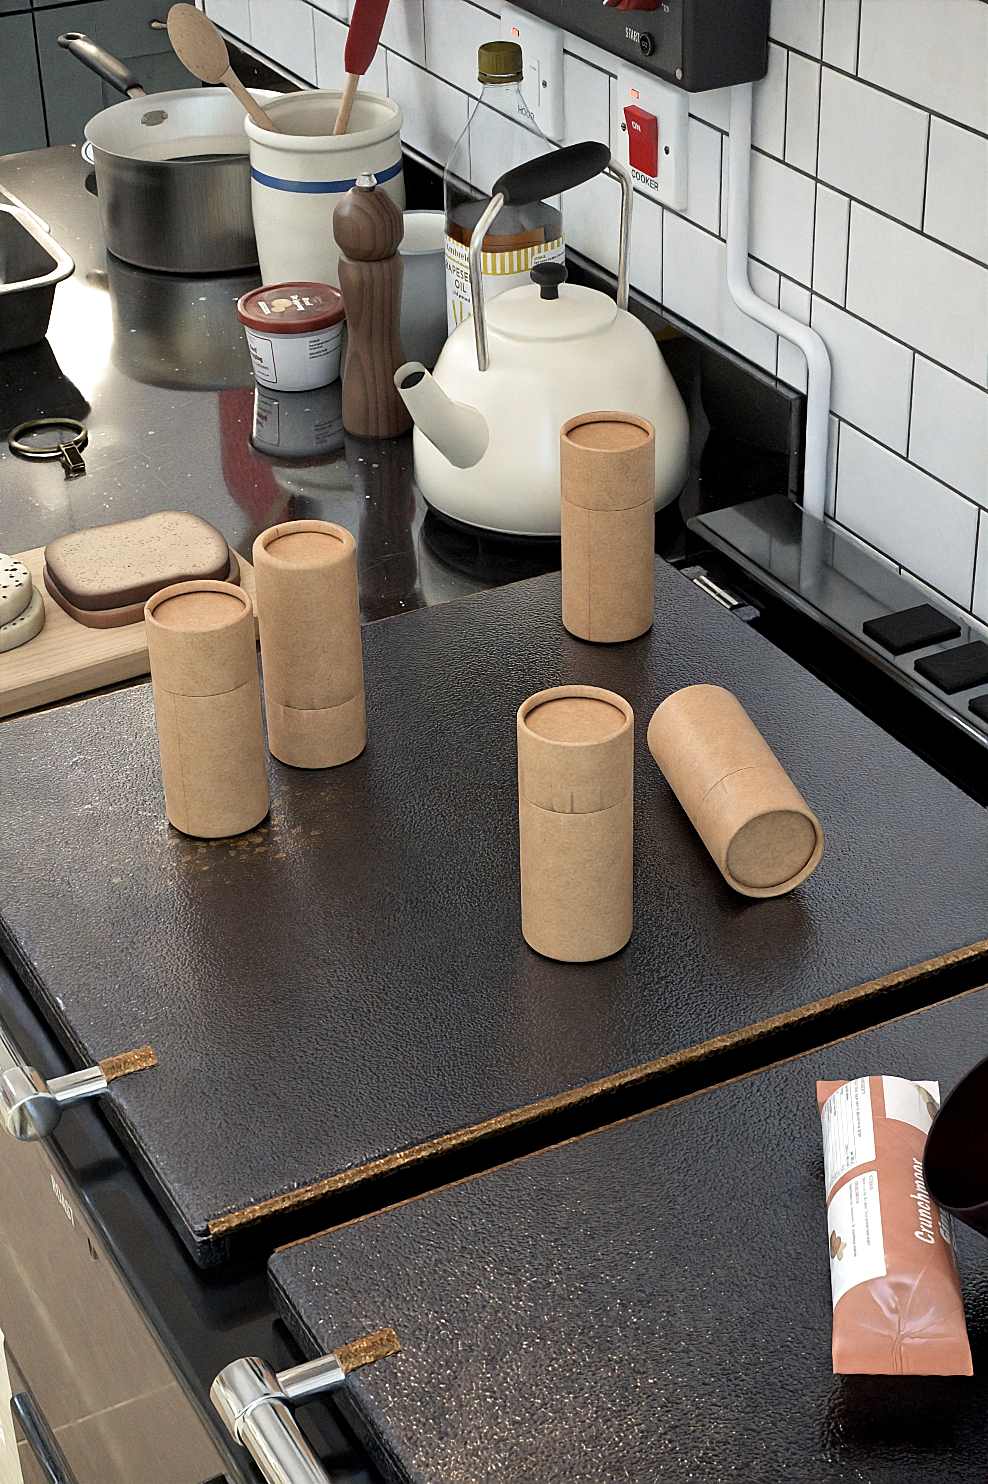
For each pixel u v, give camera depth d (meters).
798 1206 1.149
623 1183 1.165
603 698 1.280
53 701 1.611
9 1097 1.216
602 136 1.892
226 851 1.404
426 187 2.169
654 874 1.374
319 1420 1.093
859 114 1.591
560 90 1.926
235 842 1.411
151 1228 1.198
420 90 2.152
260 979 1.304
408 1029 1.265
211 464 1.903
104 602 1.644
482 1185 1.166
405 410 1.930
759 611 1.633
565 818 1.259
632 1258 1.123
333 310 1.995
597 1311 1.096
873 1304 1.041
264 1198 1.163
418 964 1.311
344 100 2.130
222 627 1.346
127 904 1.363
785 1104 1.209
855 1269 1.047
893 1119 1.115
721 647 1.582
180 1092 1.228
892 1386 1.054
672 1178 1.167
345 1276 1.118
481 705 1.530
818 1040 1.292
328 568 1.409
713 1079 1.268
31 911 1.360
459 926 1.338
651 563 1.577
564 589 1.590
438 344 2.024
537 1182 1.167
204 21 2.023
